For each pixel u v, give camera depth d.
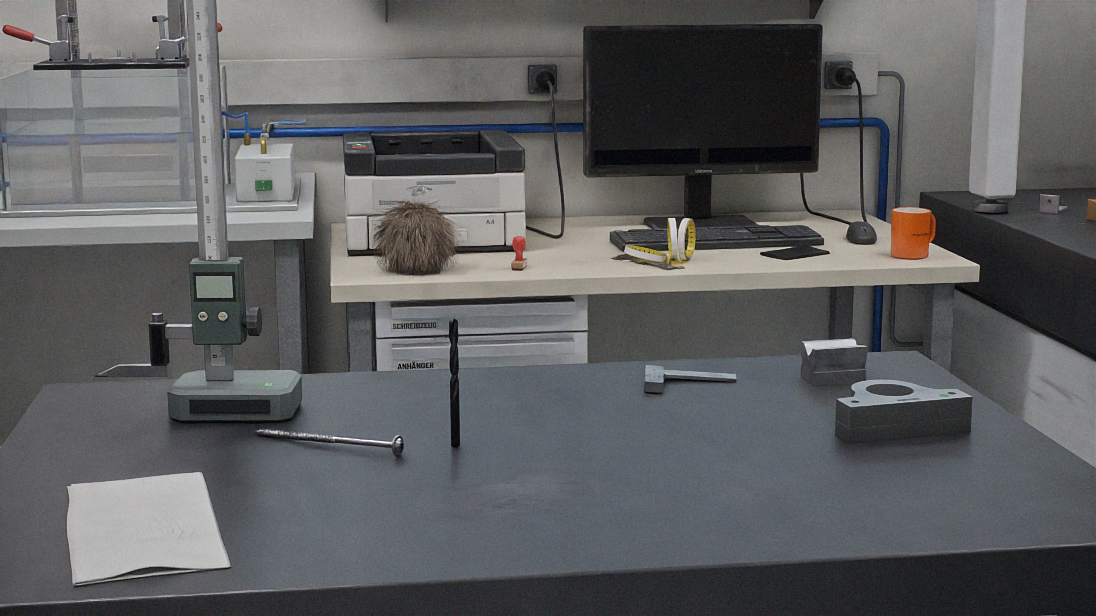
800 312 3.880
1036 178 3.893
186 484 1.377
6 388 3.651
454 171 3.228
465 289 2.991
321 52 3.592
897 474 1.405
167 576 1.177
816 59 3.532
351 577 1.174
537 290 3.011
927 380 1.721
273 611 1.154
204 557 1.207
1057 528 1.269
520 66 3.611
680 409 1.613
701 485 1.378
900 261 3.165
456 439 1.485
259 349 3.714
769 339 3.884
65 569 1.191
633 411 1.607
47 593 1.146
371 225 3.226
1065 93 3.858
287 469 1.426
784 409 1.612
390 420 1.578
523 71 3.614
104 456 1.466
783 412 1.601
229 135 3.562
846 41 3.755
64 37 3.092
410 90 3.588
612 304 3.810
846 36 3.753
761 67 3.519
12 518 1.302
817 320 3.891
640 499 1.342
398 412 1.606
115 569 1.179
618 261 3.177
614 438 1.515
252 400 1.562
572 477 1.401
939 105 3.820
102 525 1.274
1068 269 2.965
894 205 3.857
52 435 1.532
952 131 3.838
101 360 3.668
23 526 1.283
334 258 3.223
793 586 1.207
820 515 1.301
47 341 3.641
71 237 2.890
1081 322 2.920
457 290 2.989
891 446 1.487
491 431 1.540
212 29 1.526
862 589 1.216
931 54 3.791
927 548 1.227
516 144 3.286
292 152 3.221
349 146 3.262
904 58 3.783
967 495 1.349
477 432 1.537
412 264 3.027
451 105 3.657
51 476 1.409
